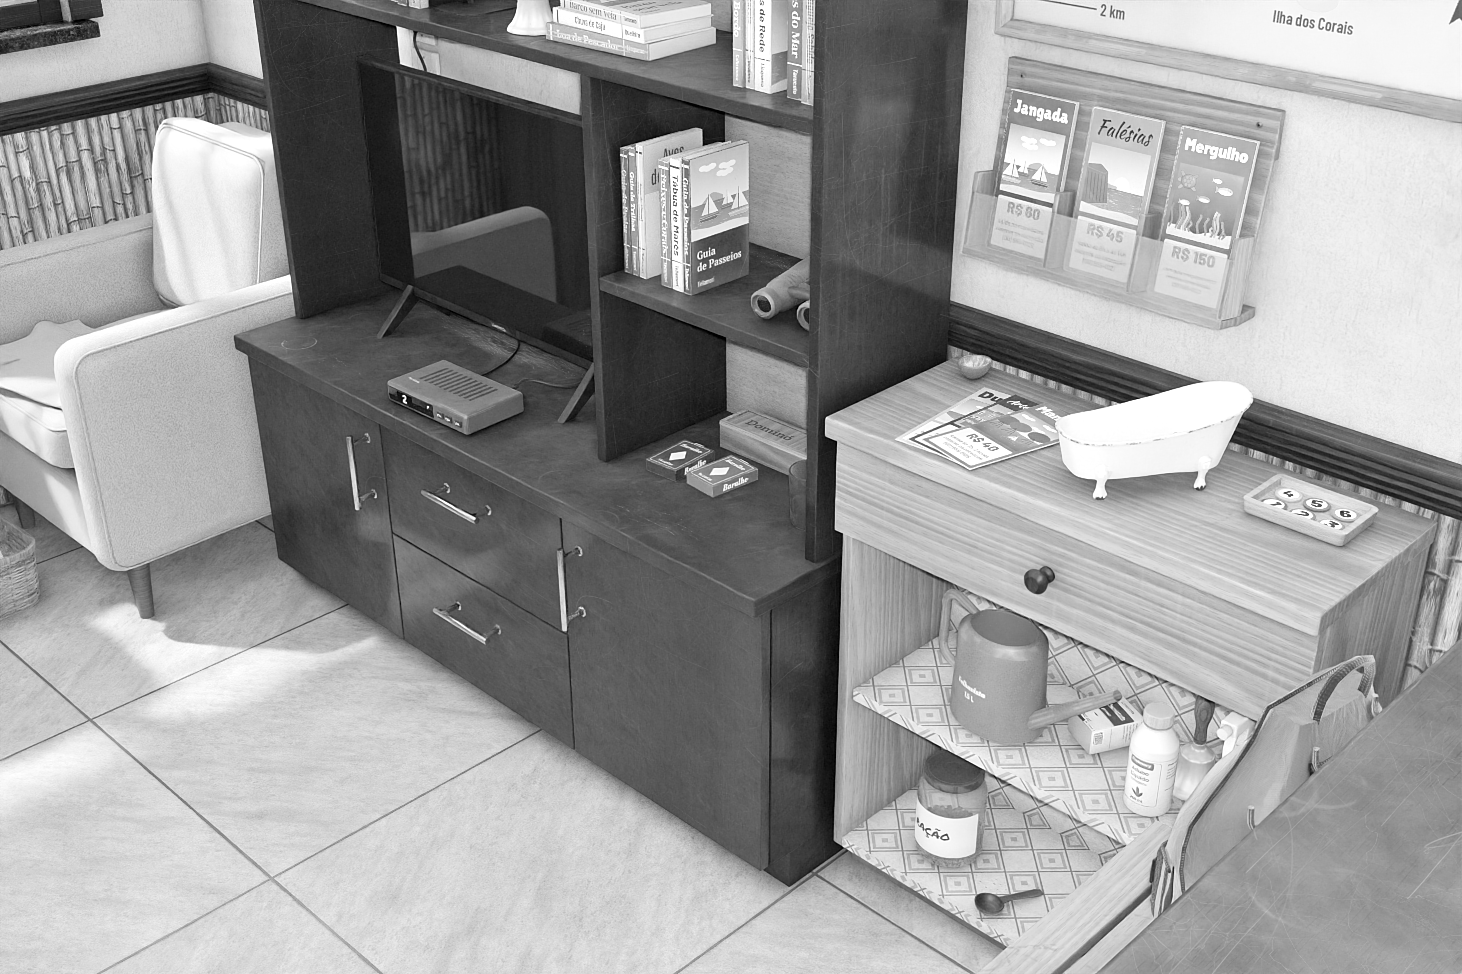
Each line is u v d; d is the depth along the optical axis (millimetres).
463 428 2705
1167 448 1983
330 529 3128
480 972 2421
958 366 2359
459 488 2746
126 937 2488
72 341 2976
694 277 2406
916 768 2660
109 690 3057
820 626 2400
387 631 3229
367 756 2878
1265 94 1957
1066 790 2234
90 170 3579
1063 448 2011
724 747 2460
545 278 2791
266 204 3230
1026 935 1831
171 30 3610
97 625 3253
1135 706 2372
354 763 2860
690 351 2682
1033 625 2344
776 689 2372
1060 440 2013
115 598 3342
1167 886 1699
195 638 3211
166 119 3439
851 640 2401
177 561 3471
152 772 2841
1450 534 1975
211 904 2551
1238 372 2110
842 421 2201
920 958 2441
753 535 2419
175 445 3125
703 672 2434
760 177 2552
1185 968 970
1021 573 2086
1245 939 991
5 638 3214
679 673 2478
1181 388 2059
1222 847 1558
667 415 2693
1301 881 1036
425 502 2841
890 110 2136
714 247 2416
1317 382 2036
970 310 2374
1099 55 2097
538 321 2847
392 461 2874
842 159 2099
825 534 2341
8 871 2620
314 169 3076
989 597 2139
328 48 3015
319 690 3054
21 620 3271
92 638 3212
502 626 2799
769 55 2152
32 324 3428
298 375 2969
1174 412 2069
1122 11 2034
